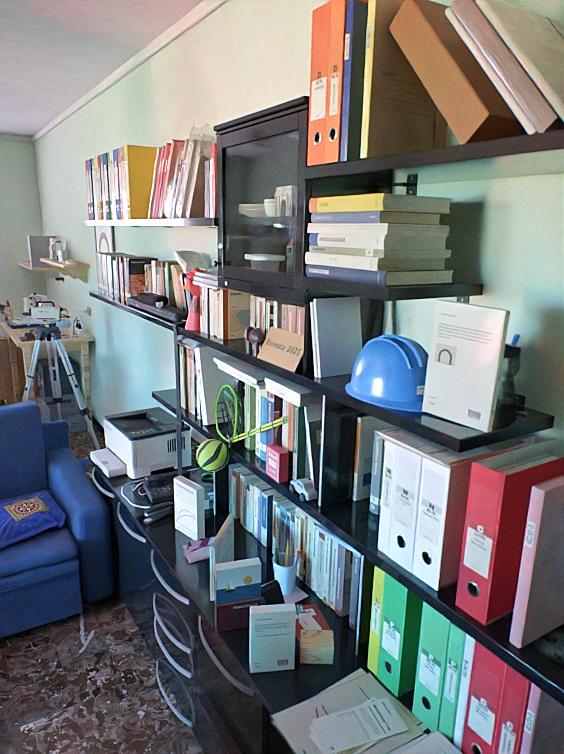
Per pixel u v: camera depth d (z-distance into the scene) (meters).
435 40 1.095
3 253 6.406
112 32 2.885
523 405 1.353
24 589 2.495
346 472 1.658
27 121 5.379
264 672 1.507
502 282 1.367
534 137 0.916
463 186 1.431
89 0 2.485
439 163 1.089
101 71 3.608
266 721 1.510
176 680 2.131
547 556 1.067
